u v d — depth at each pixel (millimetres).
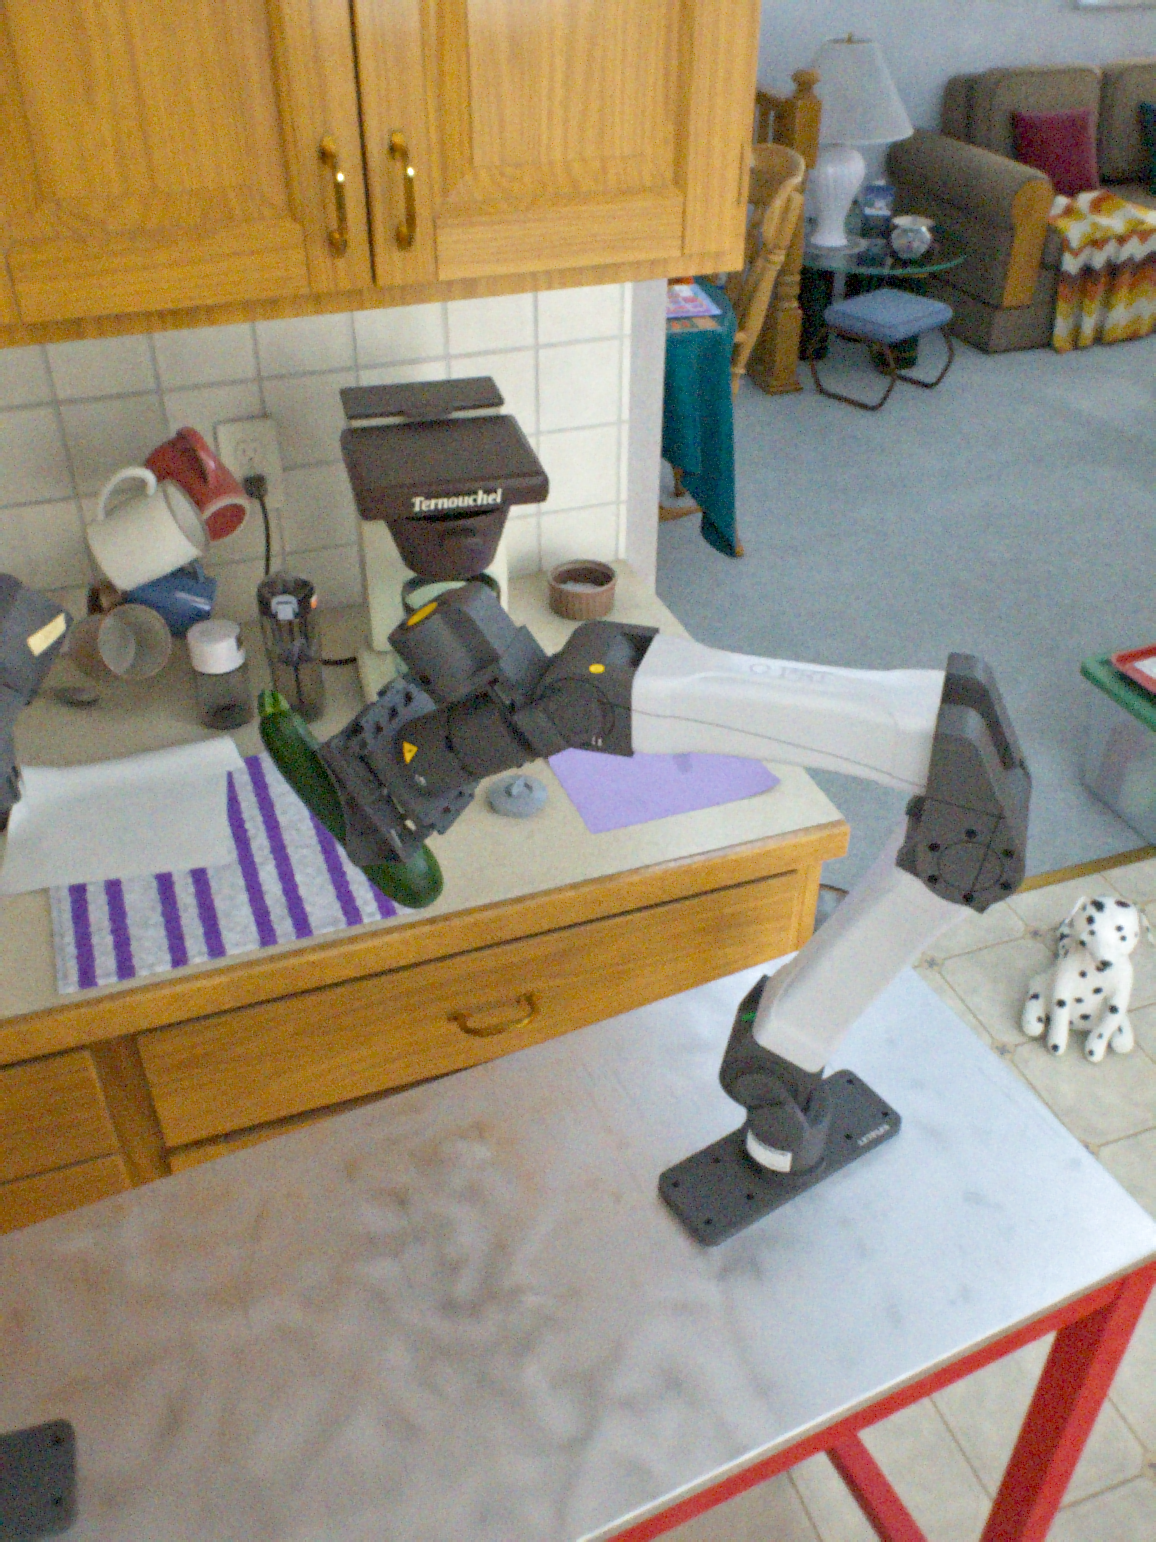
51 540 1577
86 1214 1022
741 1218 1011
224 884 1310
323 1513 847
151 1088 1284
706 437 3318
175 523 1330
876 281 5193
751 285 3575
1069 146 5215
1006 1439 1809
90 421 1518
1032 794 2959
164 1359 929
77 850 1349
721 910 1425
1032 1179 1053
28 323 1166
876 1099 1103
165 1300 965
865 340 4639
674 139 1261
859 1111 1093
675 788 1444
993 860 797
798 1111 981
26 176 1091
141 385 1515
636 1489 860
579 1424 894
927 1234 1012
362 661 1572
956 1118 1100
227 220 1165
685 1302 966
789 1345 940
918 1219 1023
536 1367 926
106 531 1337
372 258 1223
